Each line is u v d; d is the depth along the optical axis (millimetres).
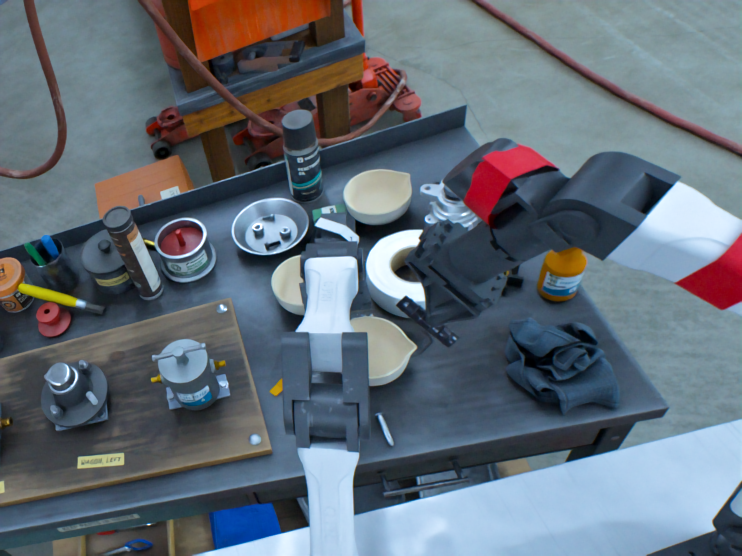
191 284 1312
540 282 1014
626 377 921
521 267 1073
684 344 1675
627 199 541
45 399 1210
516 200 609
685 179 1927
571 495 862
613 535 820
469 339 1036
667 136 2029
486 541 867
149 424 1141
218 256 1328
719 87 2060
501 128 2282
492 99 2372
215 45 1956
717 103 2031
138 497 1089
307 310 773
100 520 1182
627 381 918
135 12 3696
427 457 977
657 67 2189
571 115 2205
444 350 1041
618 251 556
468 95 2425
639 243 535
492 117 2324
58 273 1377
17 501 1158
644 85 2167
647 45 2256
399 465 1047
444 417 981
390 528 919
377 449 991
